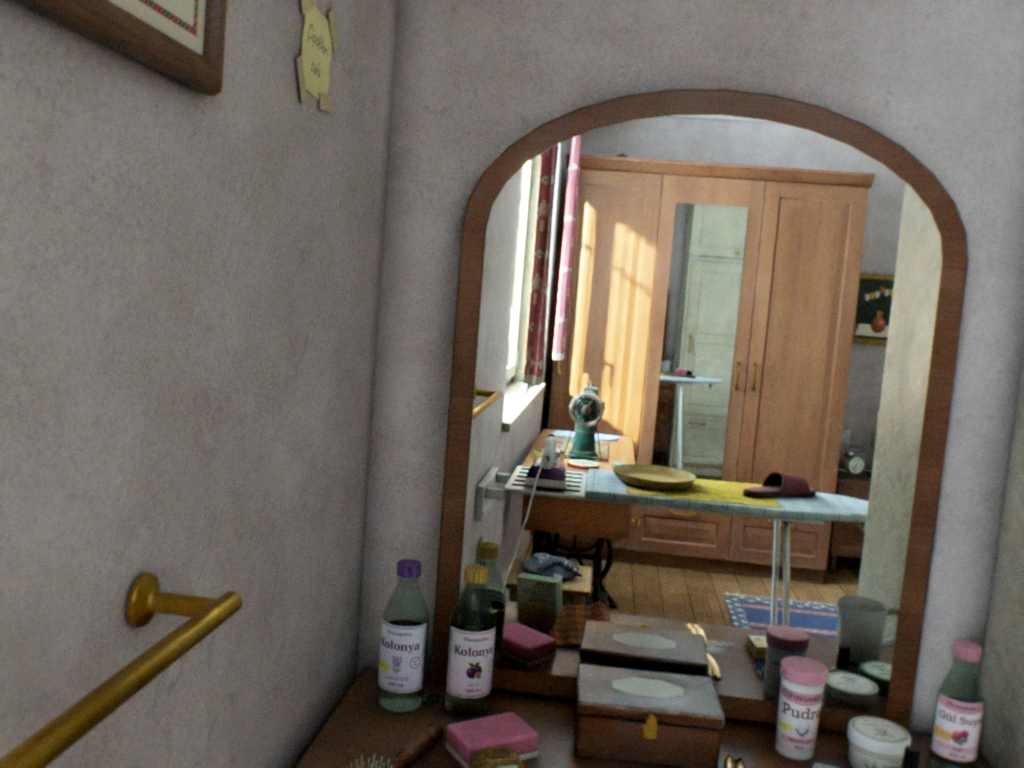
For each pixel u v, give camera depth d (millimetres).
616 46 1236
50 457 558
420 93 1275
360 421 1261
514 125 1262
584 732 1114
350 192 1122
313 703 1154
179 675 763
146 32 586
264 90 833
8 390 512
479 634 1181
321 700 1188
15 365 517
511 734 1098
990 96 1183
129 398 645
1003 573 1189
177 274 700
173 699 755
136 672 545
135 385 652
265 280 877
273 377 920
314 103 967
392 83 1269
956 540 1237
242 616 892
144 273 651
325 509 1135
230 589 857
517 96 1258
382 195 1270
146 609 674
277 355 926
